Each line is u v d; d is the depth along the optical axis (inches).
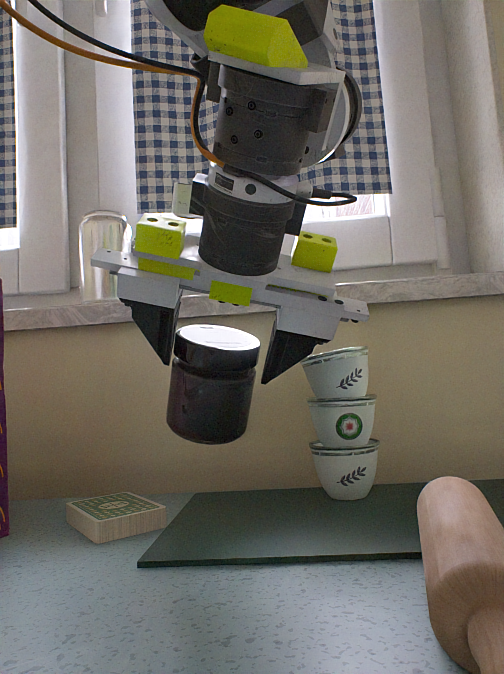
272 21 9.20
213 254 12.83
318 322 13.82
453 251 26.79
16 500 21.08
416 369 21.34
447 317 21.44
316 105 10.74
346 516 14.94
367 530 13.48
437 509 9.93
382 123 26.64
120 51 11.65
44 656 8.39
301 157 11.79
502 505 15.06
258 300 13.53
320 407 16.86
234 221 12.06
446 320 21.43
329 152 13.22
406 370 21.37
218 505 17.28
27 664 8.18
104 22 28.99
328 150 13.21
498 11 22.54
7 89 28.79
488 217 23.74
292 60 10.20
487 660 5.81
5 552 14.13
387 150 26.49
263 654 8.03
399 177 26.60
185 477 21.76
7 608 10.39
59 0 29.63
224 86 10.80
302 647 8.16
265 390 21.82
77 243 28.73
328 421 16.72
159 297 13.74
